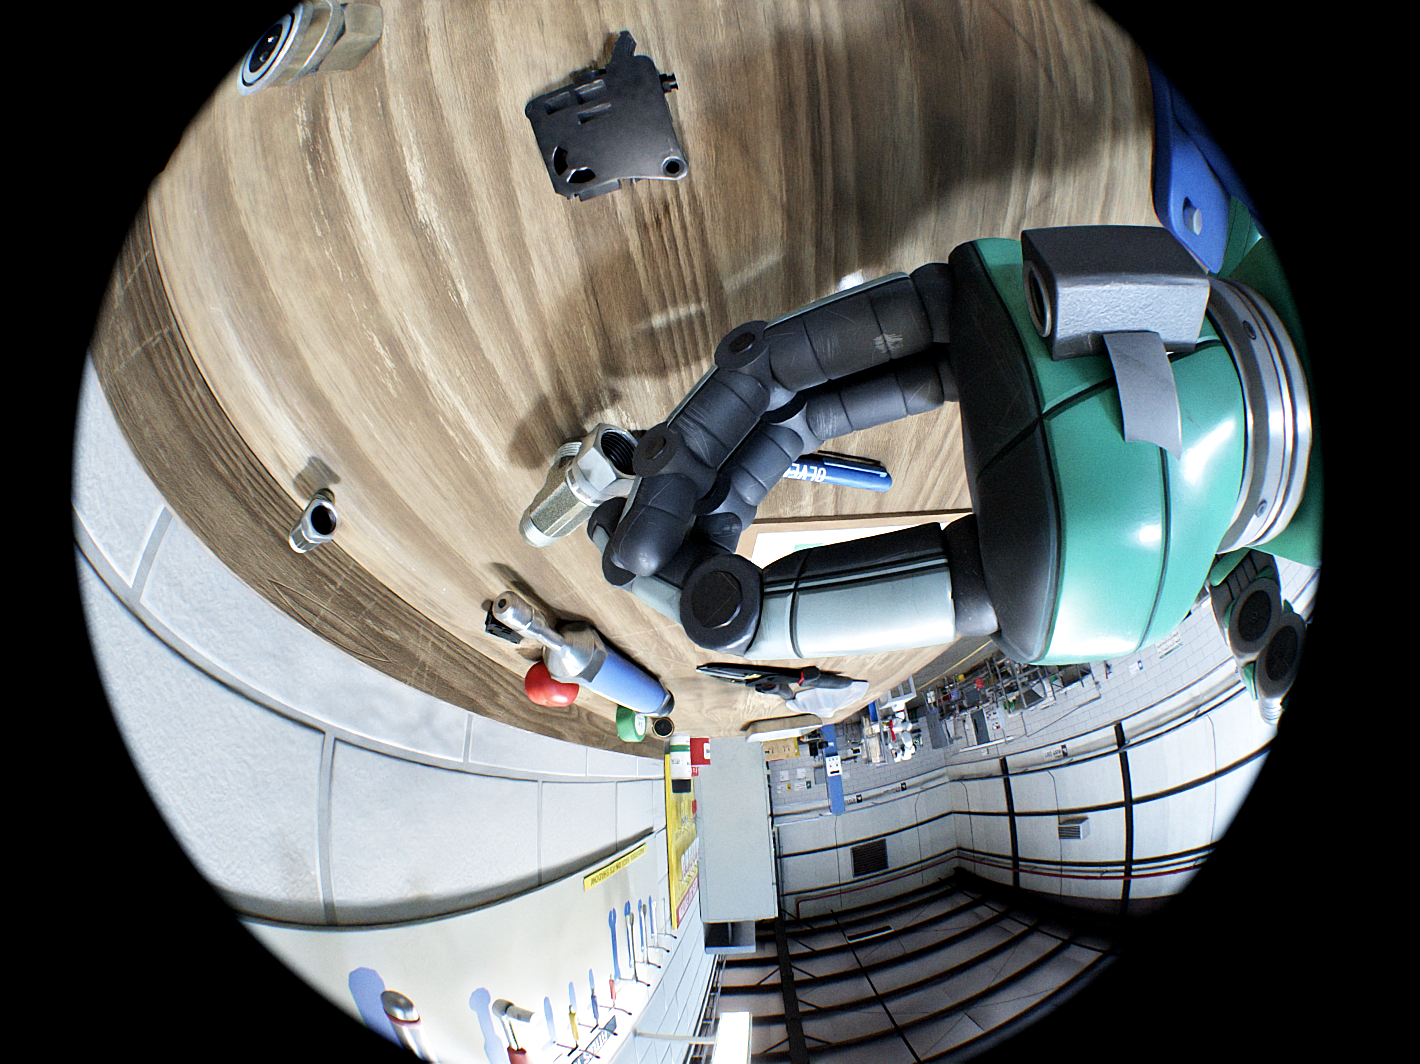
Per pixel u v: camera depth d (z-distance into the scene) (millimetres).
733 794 1789
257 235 57
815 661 467
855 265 112
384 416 144
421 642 309
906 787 9554
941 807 8659
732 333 97
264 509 151
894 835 8457
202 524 92
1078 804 3328
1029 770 5358
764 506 209
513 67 54
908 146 77
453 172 77
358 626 231
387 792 204
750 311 126
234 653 106
